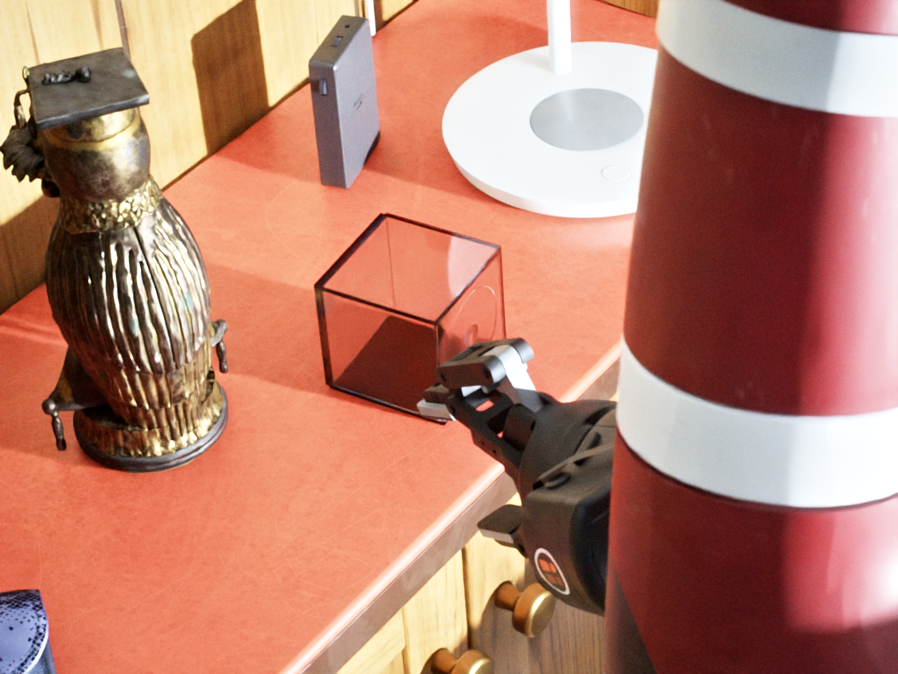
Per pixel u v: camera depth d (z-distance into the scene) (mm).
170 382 1267
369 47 1493
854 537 727
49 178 1254
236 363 1376
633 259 735
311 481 1293
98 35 1416
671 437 728
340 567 1240
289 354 1380
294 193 1505
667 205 707
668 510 738
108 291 1229
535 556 994
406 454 1306
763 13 660
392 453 1308
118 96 1180
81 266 1226
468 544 1340
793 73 661
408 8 1681
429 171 1515
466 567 1351
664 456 733
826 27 654
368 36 1487
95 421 1296
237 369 1372
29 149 1267
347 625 1216
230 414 1341
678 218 703
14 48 1359
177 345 1252
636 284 732
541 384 1346
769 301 692
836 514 721
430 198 1492
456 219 1473
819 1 652
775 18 659
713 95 680
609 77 1560
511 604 1388
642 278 726
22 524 1279
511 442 1095
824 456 711
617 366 1371
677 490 732
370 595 1227
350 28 1473
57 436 1308
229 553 1253
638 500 750
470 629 1385
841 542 726
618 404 762
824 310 691
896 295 695
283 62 1580
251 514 1276
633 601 763
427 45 1633
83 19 1400
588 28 1638
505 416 1117
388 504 1276
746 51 666
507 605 1389
